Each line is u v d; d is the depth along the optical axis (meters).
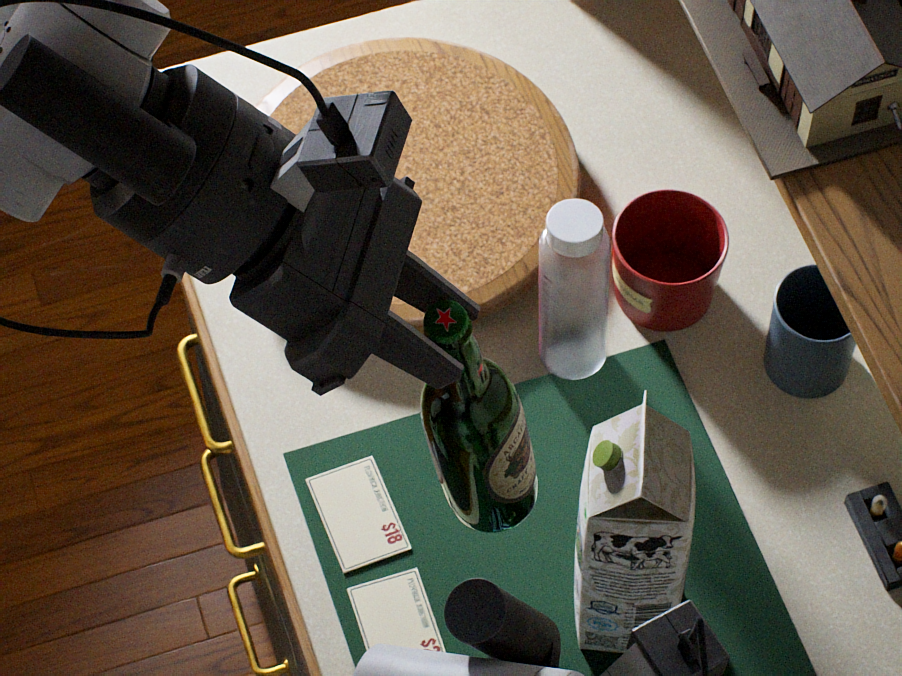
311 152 1.017
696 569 1.636
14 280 2.806
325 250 1.086
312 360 1.085
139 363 2.740
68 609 2.563
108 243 2.836
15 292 2.796
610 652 1.601
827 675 1.594
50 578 2.584
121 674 2.520
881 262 1.448
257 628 2.550
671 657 1.217
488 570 1.636
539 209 1.769
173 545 2.607
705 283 1.695
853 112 1.474
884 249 1.453
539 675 1.108
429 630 1.608
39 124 0.988
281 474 1.683
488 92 1.832
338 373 1.090
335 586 1.629
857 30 1.442
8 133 1.017
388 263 1.106
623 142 1.849
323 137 1.019
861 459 1.688
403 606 1.618
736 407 1.713
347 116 1.021
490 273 1.737
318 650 1.605
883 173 1.486
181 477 2.655
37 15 1.016
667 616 1.231
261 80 1.884
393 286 1.103
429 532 1.653
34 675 2.519
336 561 1.640
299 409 1.713
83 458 2.669
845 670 1.596
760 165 1.836
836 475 1.681
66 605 2.566
